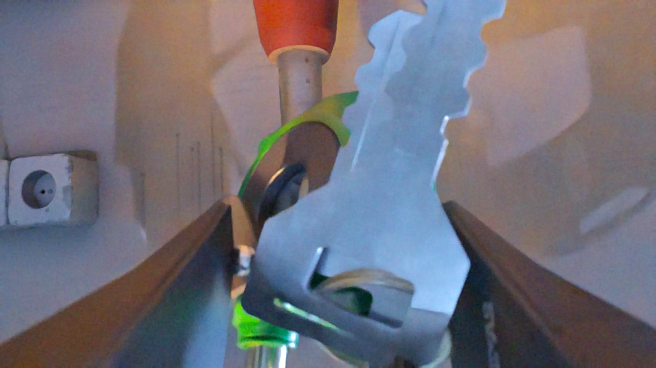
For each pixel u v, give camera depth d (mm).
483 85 464
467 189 455
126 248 506
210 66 515
